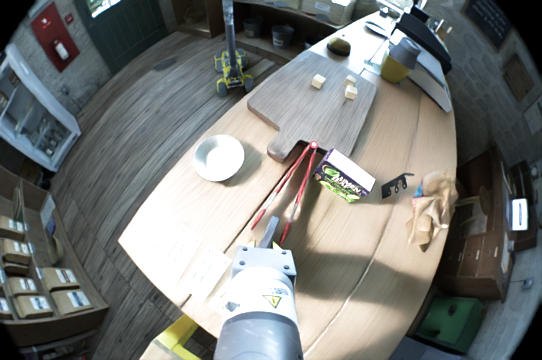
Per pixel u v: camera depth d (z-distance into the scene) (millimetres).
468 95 810
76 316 535
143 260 267
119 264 1048
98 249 1060
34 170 899
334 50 449
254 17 1644
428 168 352
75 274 868
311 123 338
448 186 264
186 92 1541
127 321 907
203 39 1880
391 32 590
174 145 1358
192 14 1871
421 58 387
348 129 340
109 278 1000
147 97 1527
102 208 1165
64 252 906
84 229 1093
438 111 434
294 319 118
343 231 299
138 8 1191
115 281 1001
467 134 1072
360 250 290
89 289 857
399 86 442
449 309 738
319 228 300
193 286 260
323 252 288
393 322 244
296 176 326
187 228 288
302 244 291
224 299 257
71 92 1198
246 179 320
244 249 206
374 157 348
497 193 644
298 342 96
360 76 403
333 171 266
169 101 1504
